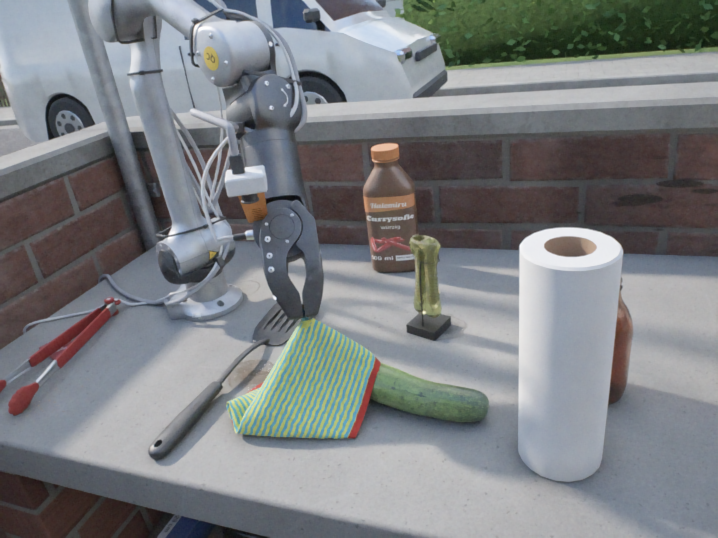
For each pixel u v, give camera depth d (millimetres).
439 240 1021
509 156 911
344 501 528
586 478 518
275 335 803
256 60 619
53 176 998
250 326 843
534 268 438
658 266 860
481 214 970
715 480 498
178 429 627
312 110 1049
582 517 482
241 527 574
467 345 733
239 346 796
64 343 845
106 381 755
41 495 800
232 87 637
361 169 1007
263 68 636
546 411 488
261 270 1019
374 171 882
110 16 696
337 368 632
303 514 528
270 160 606
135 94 762
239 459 594
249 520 563
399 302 855
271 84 613
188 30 638
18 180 933
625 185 871
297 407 611
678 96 805
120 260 1163
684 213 860
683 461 522
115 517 941
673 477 507
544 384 477
